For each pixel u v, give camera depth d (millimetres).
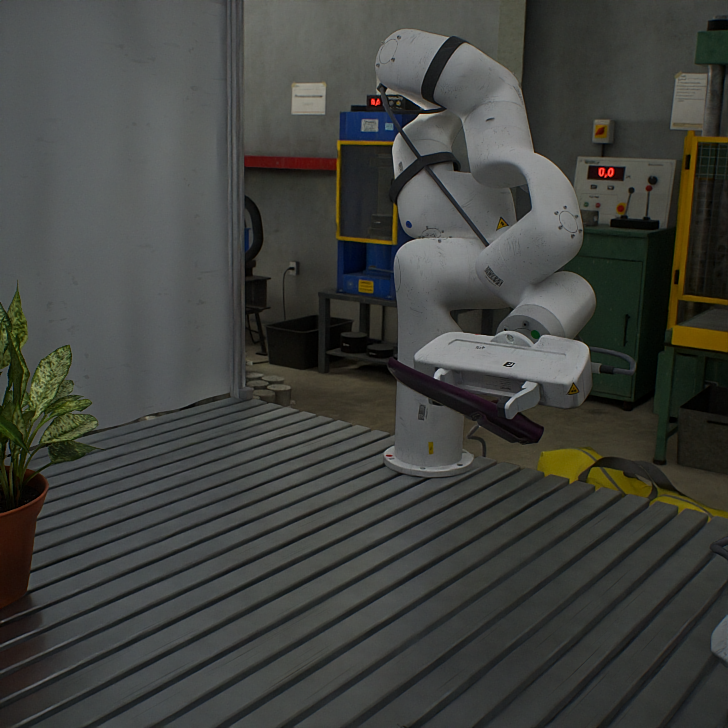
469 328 6024
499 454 4142
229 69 1484
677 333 3844
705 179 4361
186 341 1528
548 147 5490
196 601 891
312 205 6581
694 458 4003
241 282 1567
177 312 1499
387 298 5210
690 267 4492
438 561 1005
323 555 999
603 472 3031
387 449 1321
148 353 1476
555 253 1058
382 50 1274
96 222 1350
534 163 1096
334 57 6248
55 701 724
